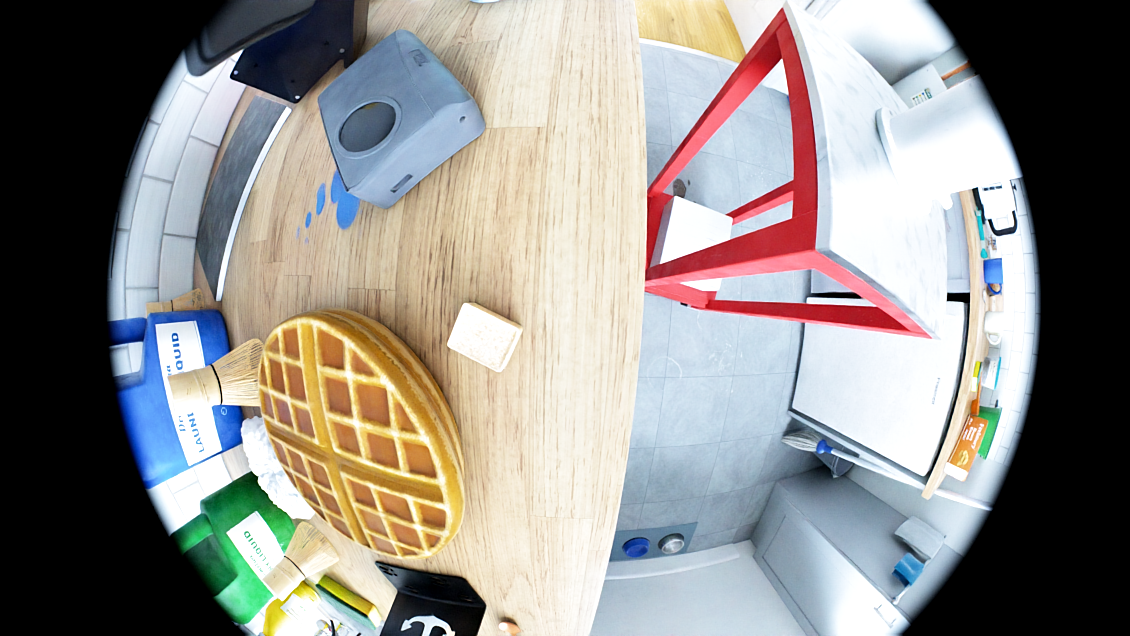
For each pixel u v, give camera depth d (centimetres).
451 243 14.1
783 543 79.2
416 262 14.2
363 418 10.6
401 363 11.7
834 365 80.7
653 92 102.6
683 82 102.5
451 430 13.3
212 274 12.8
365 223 14.0
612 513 14.7
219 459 13.7
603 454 14.6
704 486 108.7
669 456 107.8
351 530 10.8
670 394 106.8
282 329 10.4
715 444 107.9
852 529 52.1
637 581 95.1
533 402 14.4
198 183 11.0
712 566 97.0
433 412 11.5
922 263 12.7
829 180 12.6
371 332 11.9
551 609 15.1
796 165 16.5
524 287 14.3
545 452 14.6
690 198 104.4
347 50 11.3
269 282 14.0
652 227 82.7
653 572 99.5
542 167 14.1
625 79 13.9
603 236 14.2
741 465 108.6
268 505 12.2
